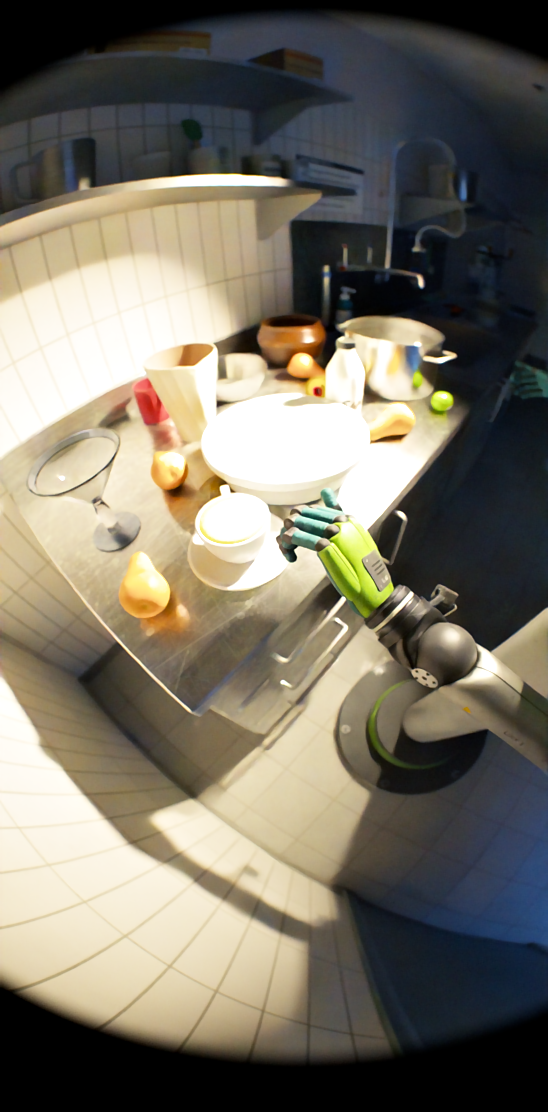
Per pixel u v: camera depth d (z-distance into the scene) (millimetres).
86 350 621
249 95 253
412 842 800
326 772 993
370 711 1090
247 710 637
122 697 1150
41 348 530
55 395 623
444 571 1501
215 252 695
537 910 468
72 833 308
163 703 1147
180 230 577
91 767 586
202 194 439
